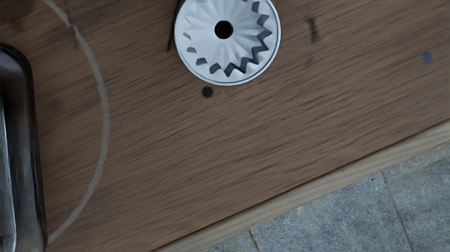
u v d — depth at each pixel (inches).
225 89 12.80
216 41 11.48
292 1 12.54
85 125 12.72
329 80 12.93
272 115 12.99
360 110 13.12
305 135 13.14
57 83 12.50
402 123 13.25
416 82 13.09
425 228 52.70
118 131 12.80
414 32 12.87
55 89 12.52
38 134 12.68
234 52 11.55
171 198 13.19
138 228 13.27
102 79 12.56
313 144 13.19
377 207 51.96
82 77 12.52
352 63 12.90
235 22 11.44
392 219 52.29
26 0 12.13
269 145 13.12
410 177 51.64
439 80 13.12
